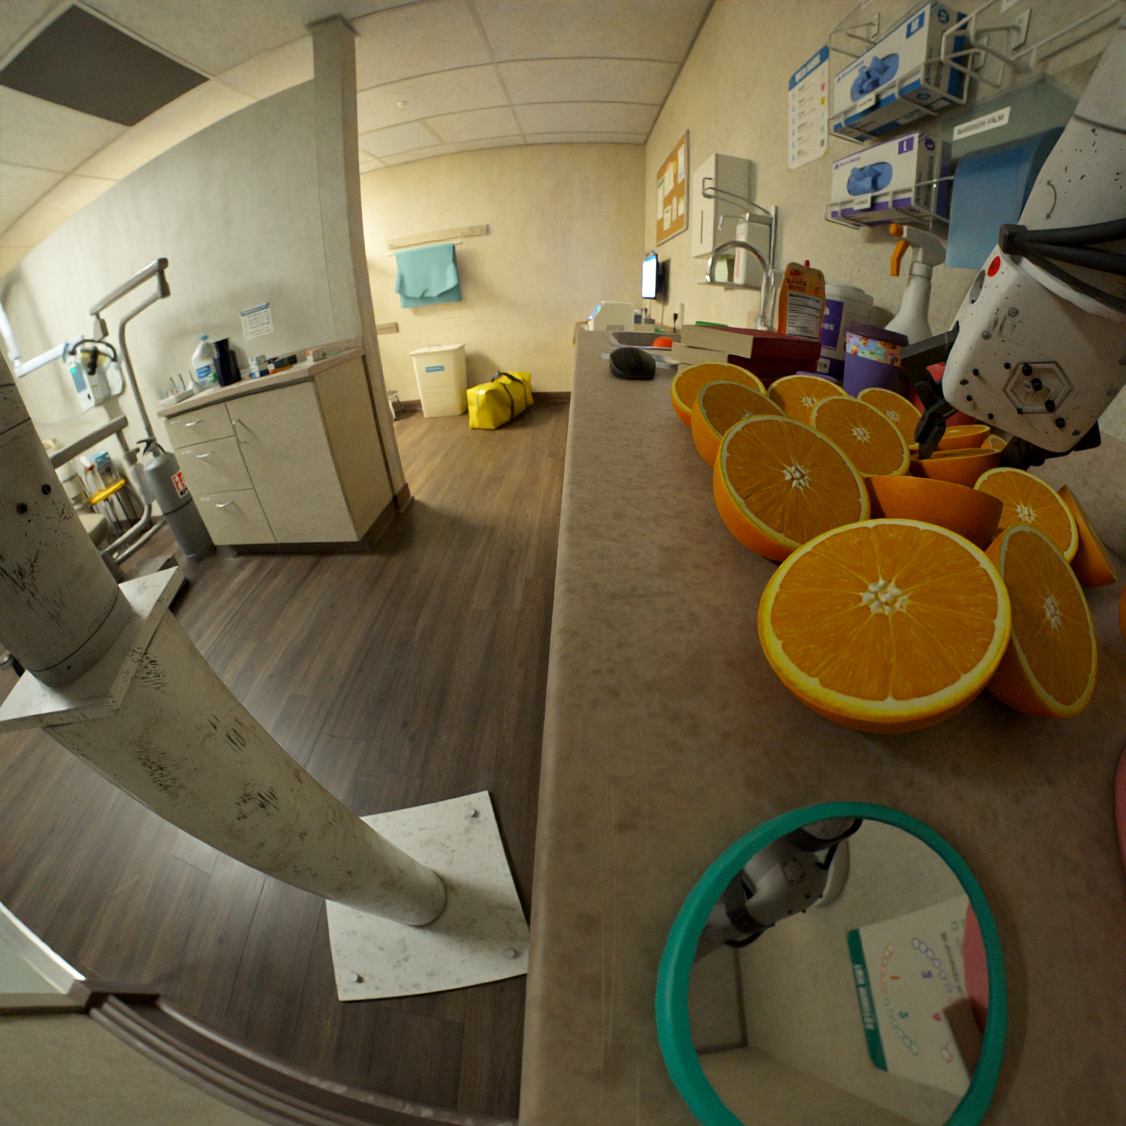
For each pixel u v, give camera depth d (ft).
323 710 3.502
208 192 3.051
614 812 0.307
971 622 0.251
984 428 0.830
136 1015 0.779
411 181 7.856
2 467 0.276
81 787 2.148
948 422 1.088
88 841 1.765
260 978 1.463
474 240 9.129
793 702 0.385
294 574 5.287
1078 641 0.266
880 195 1.147
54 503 0.397
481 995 1.689
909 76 0.637
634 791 0.322
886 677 0.274
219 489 4.770
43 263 2.777
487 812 2.781
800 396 0.976
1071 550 0.412
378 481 5.848
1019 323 0.330
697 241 3.817
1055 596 0.293
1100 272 0.179
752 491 0.528
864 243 1.676
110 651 0.515
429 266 9.271
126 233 3.030
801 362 1.504
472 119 5.550
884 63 0.688
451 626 4.481
